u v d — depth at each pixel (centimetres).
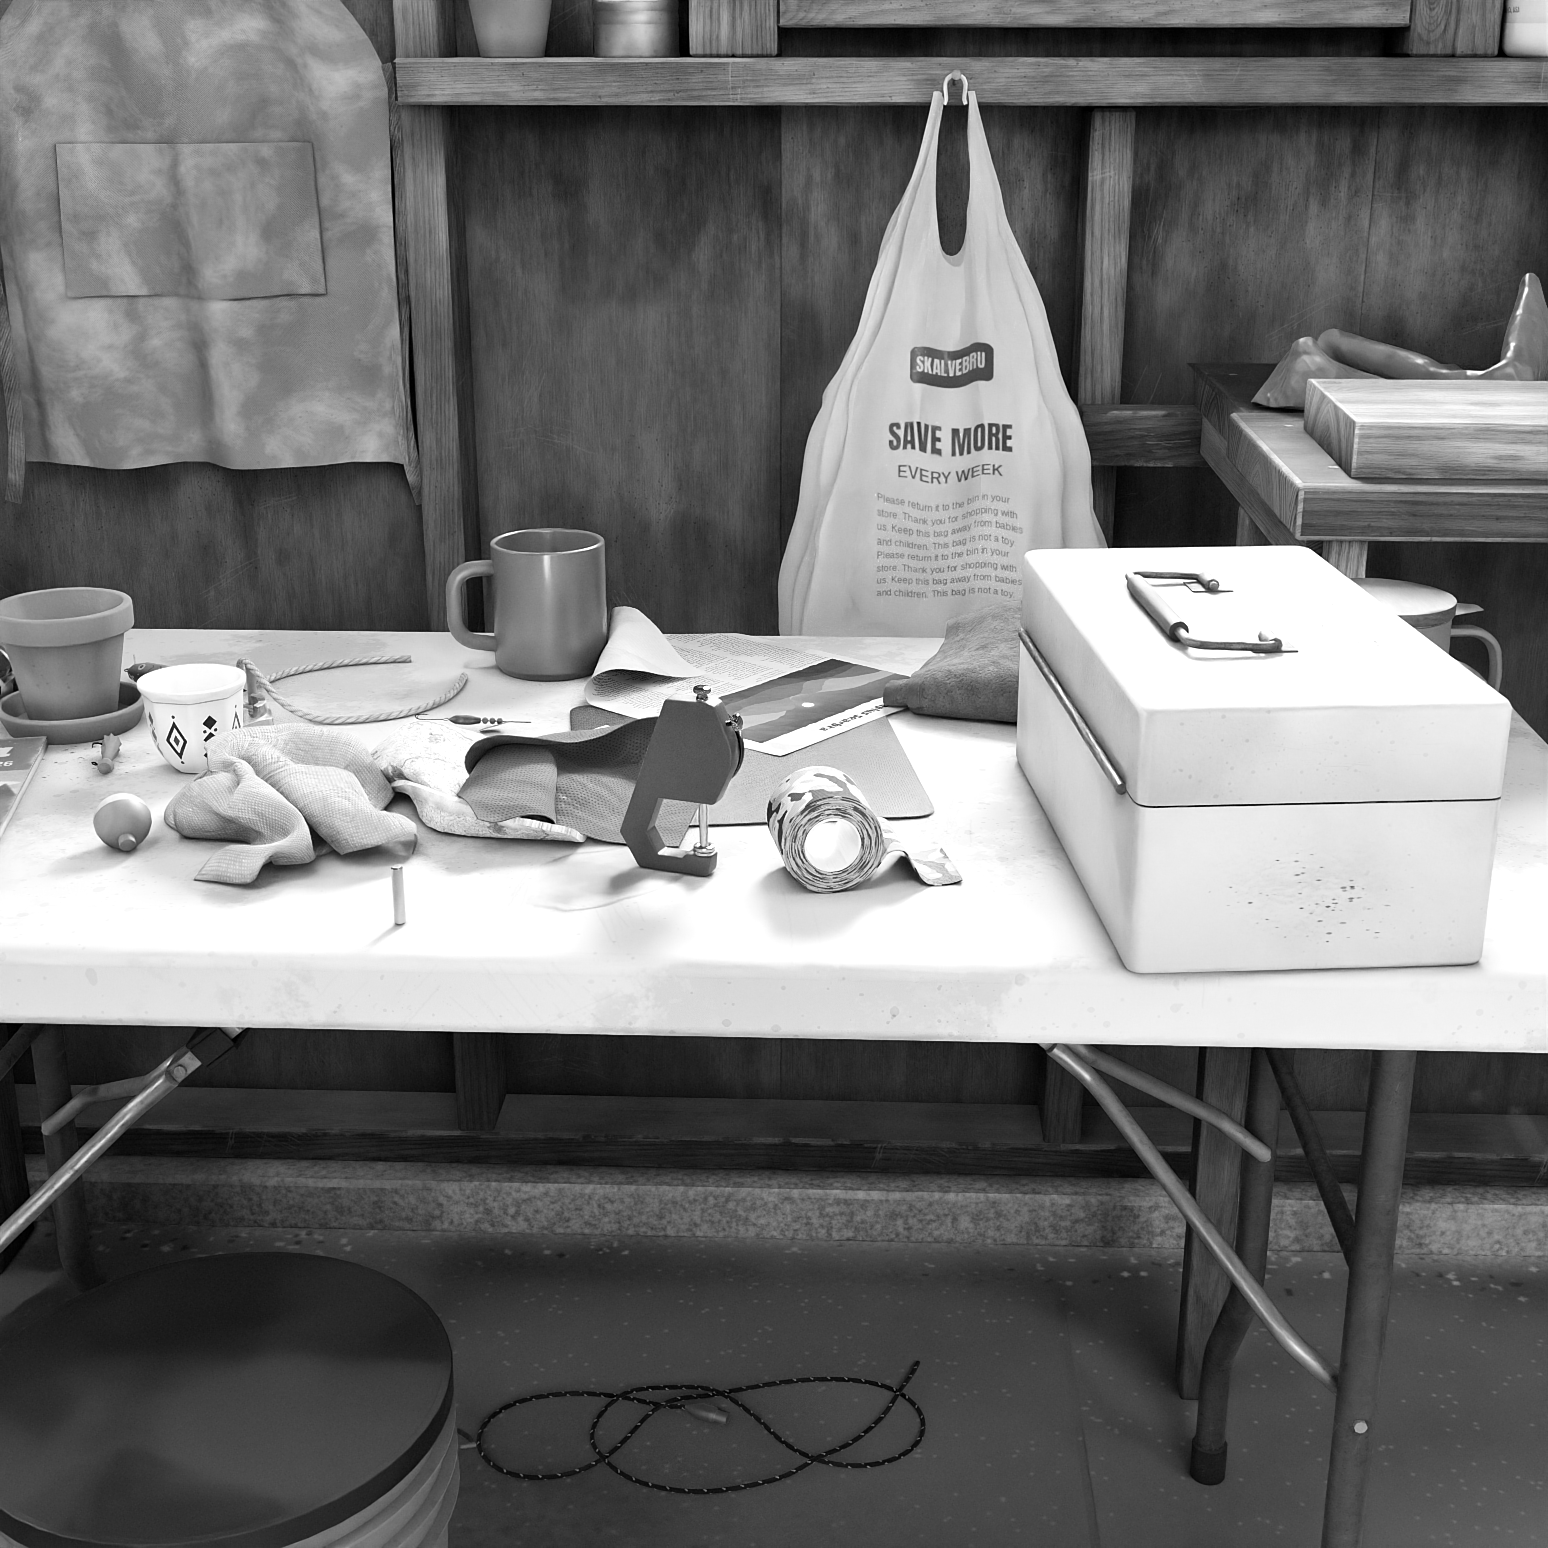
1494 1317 201.8
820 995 103.6
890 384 180.2
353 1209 215.3
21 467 200.2
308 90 188.0
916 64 175.1
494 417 200.5
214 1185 215.1
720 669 151.1
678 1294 205.5
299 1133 217.2
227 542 205.8
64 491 204.8
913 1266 210.2
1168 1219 211.5
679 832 119.6
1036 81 175.1
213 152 187.3
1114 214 183.3
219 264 189.5
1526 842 118.7
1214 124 188.8
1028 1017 103.5
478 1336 198.9
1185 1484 178.4
